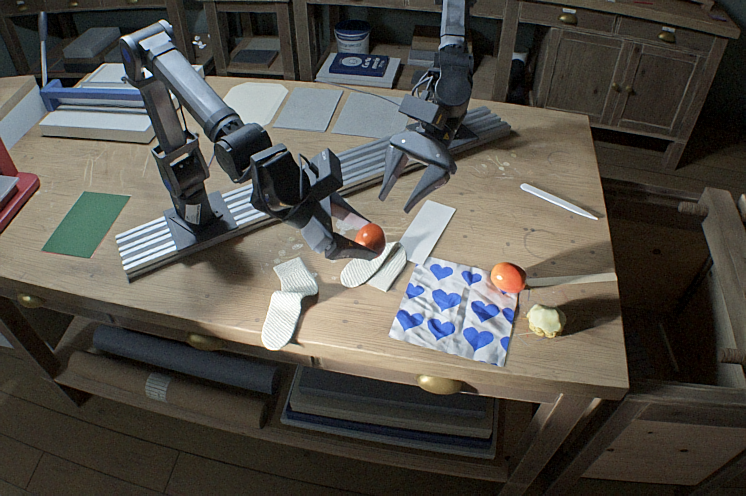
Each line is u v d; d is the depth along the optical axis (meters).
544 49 2.488
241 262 1.072
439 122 0.823
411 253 1.086
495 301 1.003
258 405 1.473
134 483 1.564
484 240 1.117
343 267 1.064
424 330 0.959
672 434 1.173
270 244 1.107
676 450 1.235
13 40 2.945
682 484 1.401
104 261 1.071
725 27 2.044
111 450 1.639
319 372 1.394
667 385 1.039
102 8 2.692
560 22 2.282
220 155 0.750
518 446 1.334
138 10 3.373
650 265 1.692
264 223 1.140
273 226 1.143
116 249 1.095
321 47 3.390
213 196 1.157
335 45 3.211
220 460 1.640
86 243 1.105
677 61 2.276
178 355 1.579
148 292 1.015
